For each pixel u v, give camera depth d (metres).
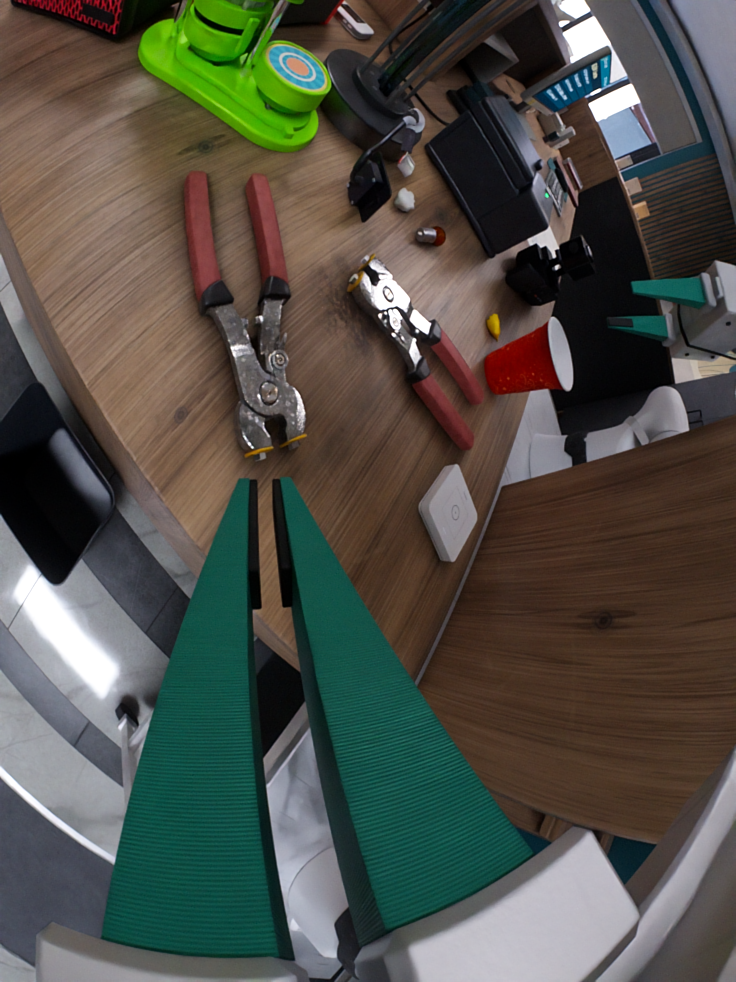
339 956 0.219
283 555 0.062
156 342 0.202
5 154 0.106
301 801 0.342
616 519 0.261
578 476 0.338
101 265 0.175
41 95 0.114
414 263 0.375
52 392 0.634
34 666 0.534
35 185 0.131
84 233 0.164
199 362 0.222
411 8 0.387
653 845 0.676
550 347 0.351
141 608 0.754
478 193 0.429
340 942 0.229
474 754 0.224
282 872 0.307
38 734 0.498
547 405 0.855
